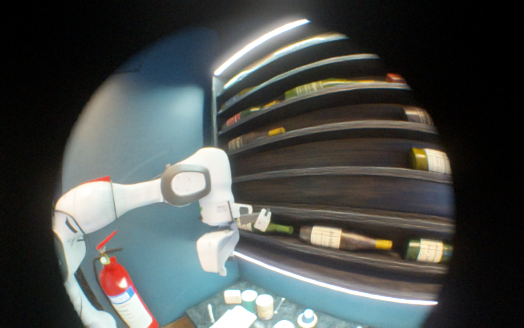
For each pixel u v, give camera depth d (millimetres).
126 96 298
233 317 522
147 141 462
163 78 397
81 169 239
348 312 438
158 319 524
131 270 454
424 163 135
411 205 228
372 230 338
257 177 491
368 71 156
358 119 279
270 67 335
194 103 580
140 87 330
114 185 214
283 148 495
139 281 479
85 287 239
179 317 623
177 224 630
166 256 591
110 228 384
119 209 229
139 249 490
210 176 300
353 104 266
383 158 266
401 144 207
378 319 327
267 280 761
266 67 335
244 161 648
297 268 462
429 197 172
